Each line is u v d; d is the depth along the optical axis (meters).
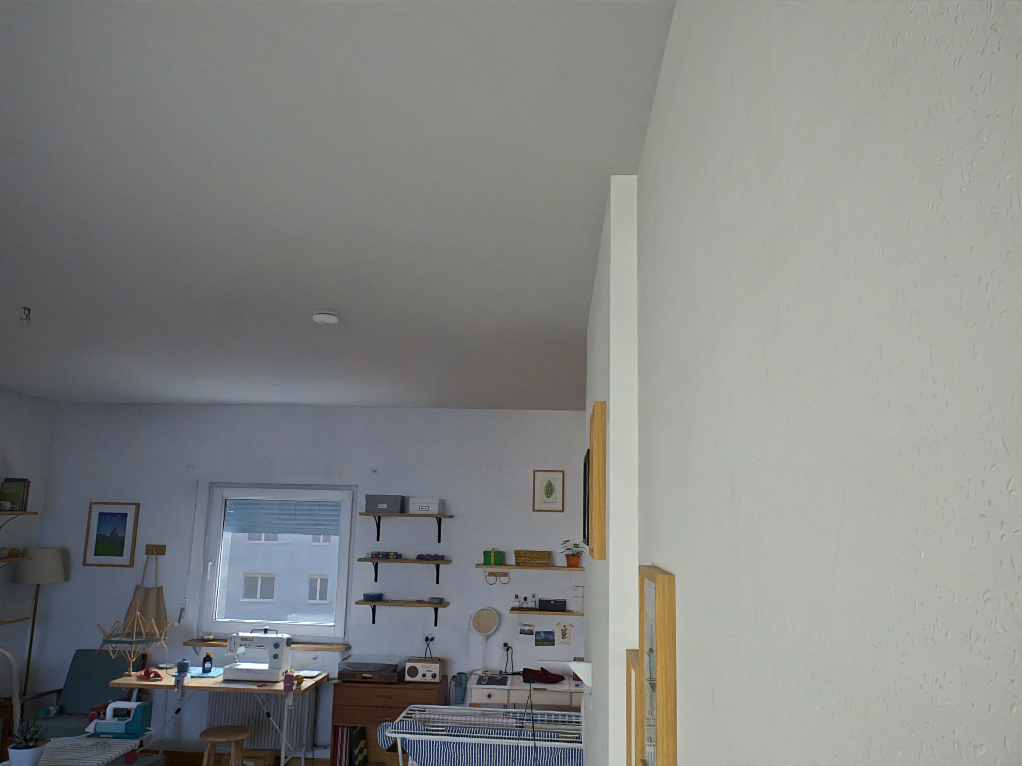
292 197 2.122
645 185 1.722
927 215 0.390
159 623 5.856
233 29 1.393
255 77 1.544
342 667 5.773
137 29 1.401
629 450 1.811
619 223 1.909
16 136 1.816
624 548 1.773
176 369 4.720
